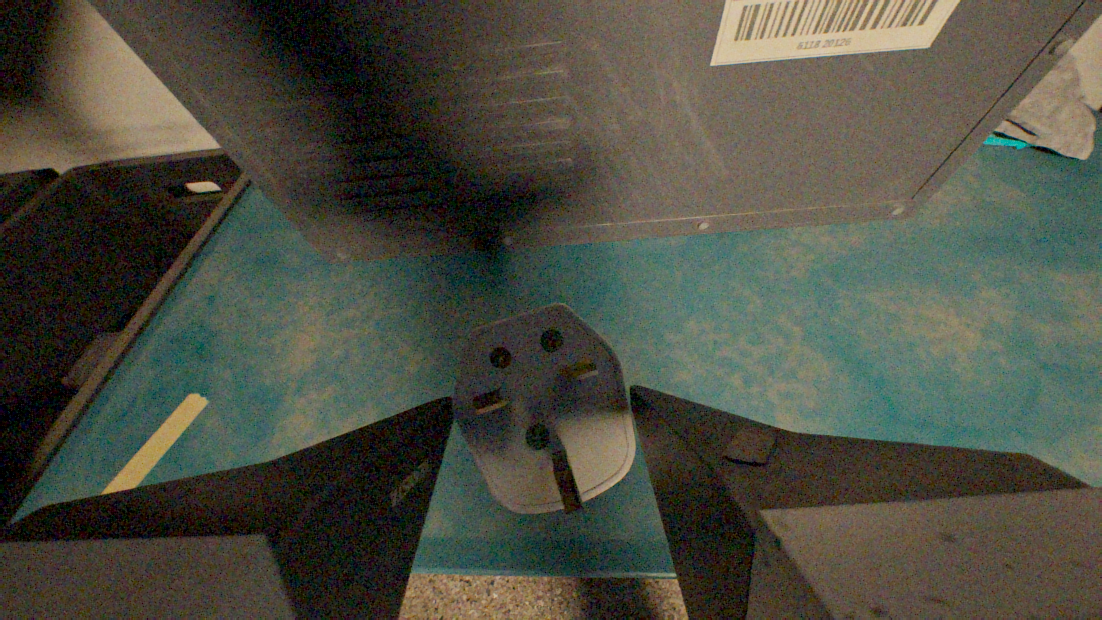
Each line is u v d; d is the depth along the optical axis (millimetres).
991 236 237
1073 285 212
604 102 185
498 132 196
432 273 272
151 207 664
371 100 181
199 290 289
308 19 154
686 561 57
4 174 692
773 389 197
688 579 56
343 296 268
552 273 259
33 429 542
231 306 275
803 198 237
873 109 188
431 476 79
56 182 588
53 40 503
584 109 188
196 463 208
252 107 185
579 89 180
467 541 173
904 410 184
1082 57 506
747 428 56
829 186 229
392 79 175
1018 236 235
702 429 58
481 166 216
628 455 94
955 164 214
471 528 176
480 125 195
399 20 155
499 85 176
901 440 177
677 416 66
